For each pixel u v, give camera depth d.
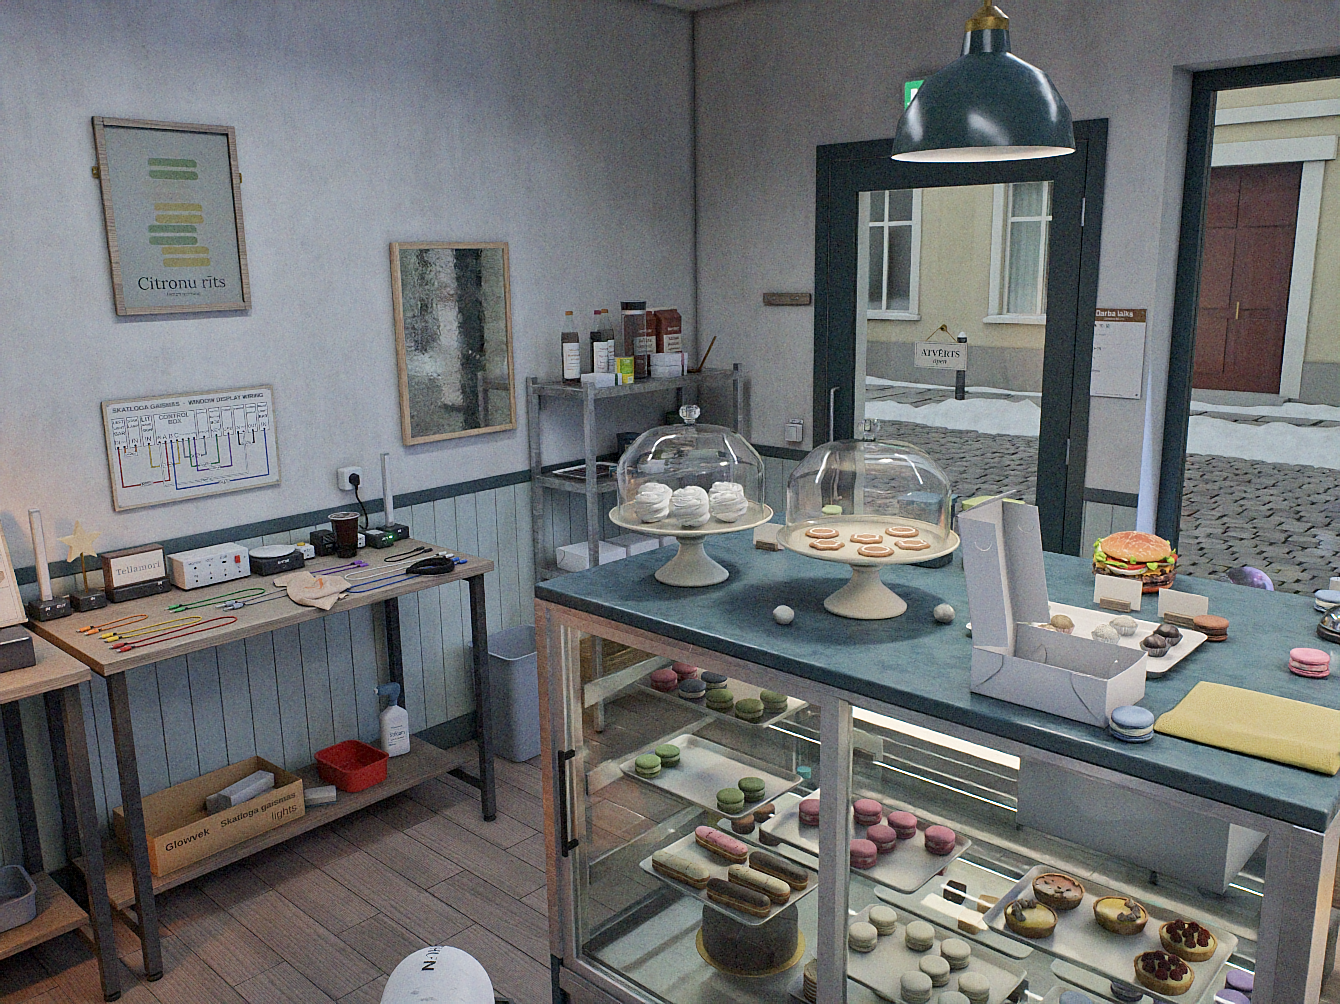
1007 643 1.345
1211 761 1.192
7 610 2.909
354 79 3.587
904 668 1.471
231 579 3.330
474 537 4.201
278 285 3.492
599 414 4.603
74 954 3.014
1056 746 1.268
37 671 2.619
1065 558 1.982
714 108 4.696
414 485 3.973
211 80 3.253
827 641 1.578
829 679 1.478
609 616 1.760
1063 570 1.908
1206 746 1.228
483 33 3.928
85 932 2.879
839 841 1.535
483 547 4.239
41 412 3.038
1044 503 3.983
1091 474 3.849
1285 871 1.156
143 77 3.114
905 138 1.563
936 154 1.721
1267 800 1.119
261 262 3.441
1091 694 1.278
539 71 4.133
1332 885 1.155
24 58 2.893
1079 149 3.688
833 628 1.632
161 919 3.169
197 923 3.147
